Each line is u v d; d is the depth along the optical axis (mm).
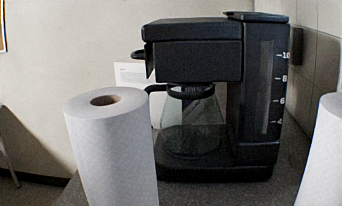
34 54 1443
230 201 458
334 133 266
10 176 1895
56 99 1549
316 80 593
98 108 323
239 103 449
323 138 287
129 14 1312
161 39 409
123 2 1289
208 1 1251
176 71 427
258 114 443
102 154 312
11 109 1619
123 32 1353
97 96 367
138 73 716
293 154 582
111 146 310
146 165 355
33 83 1521
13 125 1672
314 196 306
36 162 1782
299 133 676
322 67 552
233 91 516
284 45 391
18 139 1717
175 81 434
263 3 1046
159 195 489
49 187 1830
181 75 429
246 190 483
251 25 386
